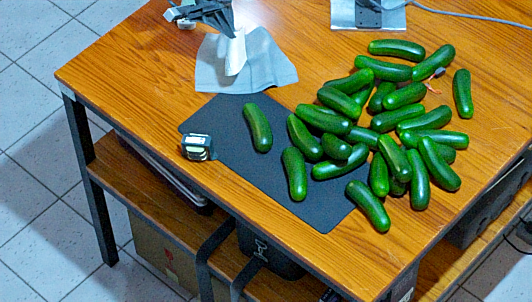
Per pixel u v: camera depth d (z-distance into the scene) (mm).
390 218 2758
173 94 3008
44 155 4059
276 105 2972
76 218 3892
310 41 3112
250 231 3018
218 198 2823
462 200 2784
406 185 2772
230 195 2809
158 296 3700
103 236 3625
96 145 3382
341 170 2806
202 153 2839
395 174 2734
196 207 3186
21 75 4293
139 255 3791
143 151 3250
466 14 3153
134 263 3778
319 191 2805
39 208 3920
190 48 3106
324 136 2852
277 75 3033
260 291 3070
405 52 3035
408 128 2874
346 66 3055
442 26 3138
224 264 3124
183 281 3674
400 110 2904
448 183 2770
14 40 4405
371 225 2747
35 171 4017
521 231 3790
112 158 3352
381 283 2648
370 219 2757
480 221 3095
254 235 3021
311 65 3060
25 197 3949
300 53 3086
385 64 2940
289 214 2771
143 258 3784
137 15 3187
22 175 4007
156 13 3190
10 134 4121
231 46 2893
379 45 3047
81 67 3074
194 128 2932
